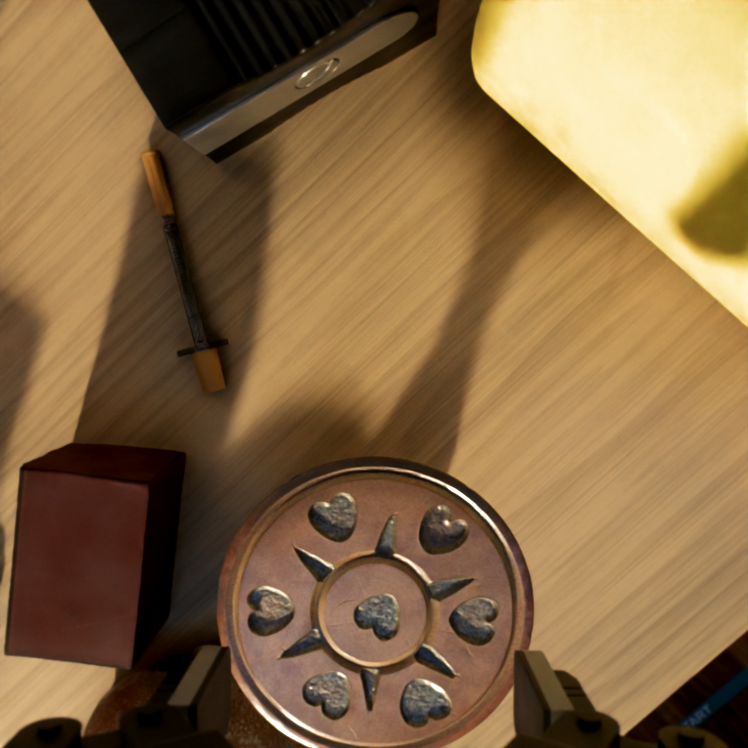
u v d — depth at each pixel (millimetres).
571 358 334
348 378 337
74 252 333
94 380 338
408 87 323
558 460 339
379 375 336
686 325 332
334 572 263
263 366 337
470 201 328
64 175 329
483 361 335
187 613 349
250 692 266
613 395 335
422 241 330
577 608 346
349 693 266
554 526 342
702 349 333
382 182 327
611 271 330
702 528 341
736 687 1234
